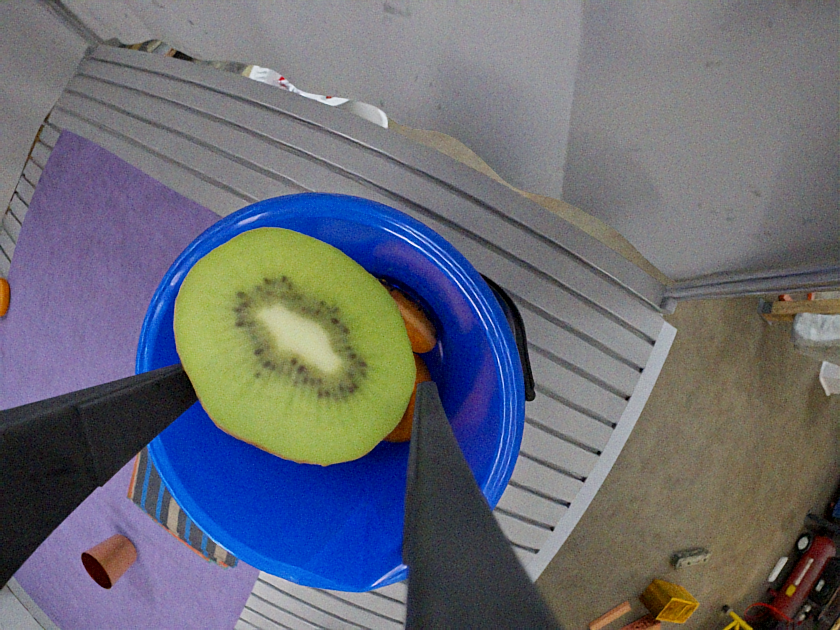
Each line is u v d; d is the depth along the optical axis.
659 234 0.433
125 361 0.481
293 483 0.345
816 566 1.144
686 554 1.396
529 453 0.512
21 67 0.307
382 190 0.509
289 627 0.485
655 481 1.421
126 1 0.333
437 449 0.054
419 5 0.252
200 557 0.478
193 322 0.072
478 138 0.457
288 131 0.494
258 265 0.085
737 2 0.104
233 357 0.074
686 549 1.427
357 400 0.086
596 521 1.411
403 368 0.096
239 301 0.079
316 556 0.247
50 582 0.457
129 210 0.483
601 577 1.411
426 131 1.401
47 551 0.461
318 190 0.494
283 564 0.228
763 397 1.447
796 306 1.202
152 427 0.069
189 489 0.231
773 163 0.203
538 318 0.502
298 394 0.079
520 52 0.265
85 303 0.478
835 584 0.875
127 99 0.483
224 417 0.069
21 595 0.441
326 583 0.229
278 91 0.493
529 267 0.515
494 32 0.259
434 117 0.460
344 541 0.277
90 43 0.453
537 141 0.368
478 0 0.230
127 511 0.469
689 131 0.243
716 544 1.435
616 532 1.414
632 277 0.507
